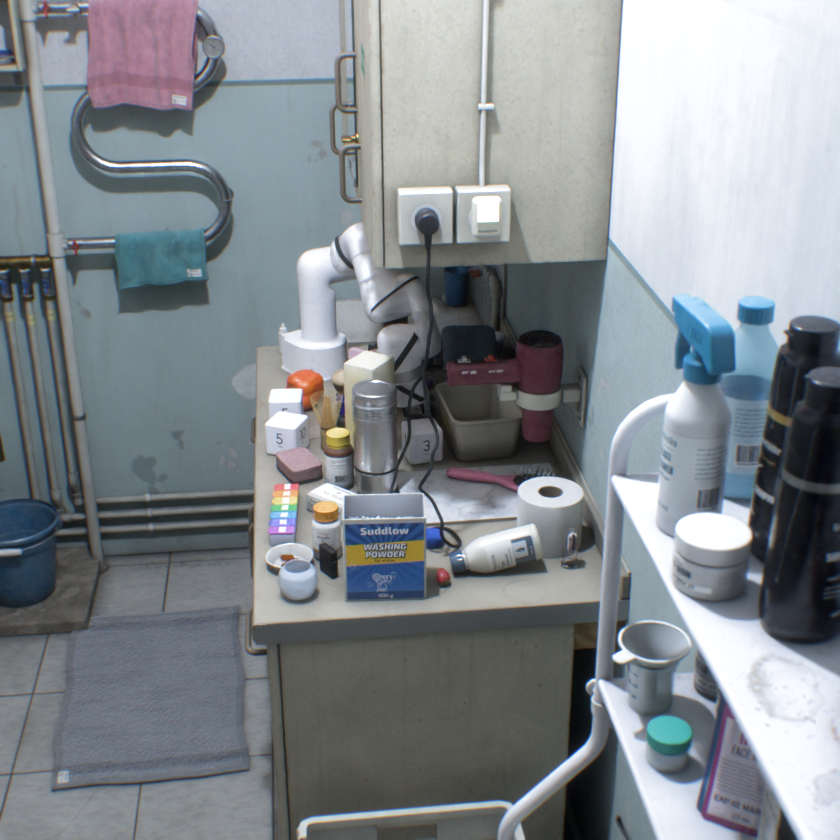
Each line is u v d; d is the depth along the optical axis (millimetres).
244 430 3742
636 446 1955
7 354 3566
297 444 2488
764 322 1190
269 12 3260
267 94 3345
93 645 3431
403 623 2012
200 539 3879
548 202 2022
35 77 3178
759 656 1020
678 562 1098
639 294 1895
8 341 3551
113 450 3724
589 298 2212
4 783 2951
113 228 3450
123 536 3846
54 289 3447
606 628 1384
